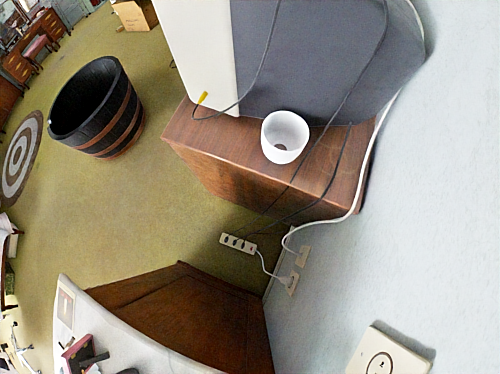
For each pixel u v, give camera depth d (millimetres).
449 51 152
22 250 1029
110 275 1041
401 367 115
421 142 231
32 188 1141
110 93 776
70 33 1637
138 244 1084
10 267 966
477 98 112
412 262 186
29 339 841
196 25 184
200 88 323
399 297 183
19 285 957
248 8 151
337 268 389
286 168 378
